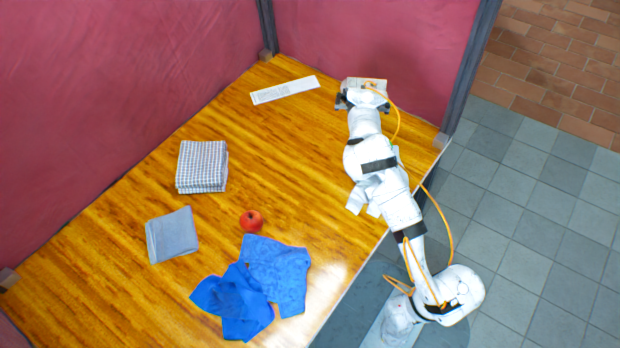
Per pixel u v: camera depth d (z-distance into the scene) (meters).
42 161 1.077
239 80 1.563
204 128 1.434
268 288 1.092
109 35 1.061
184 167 1.256
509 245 1.932
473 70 1.109
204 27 1.318
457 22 1.087
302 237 1.193
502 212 2.029
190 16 1.250
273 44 1.585
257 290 1.097
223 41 1.411
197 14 1.270
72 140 1.125
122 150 1.285
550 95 2.456
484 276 1.853
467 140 2.285
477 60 1.085
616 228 1.968
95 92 1.109
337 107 1.005
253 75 1.576
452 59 1.178
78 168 1.183
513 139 2.280
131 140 1.291
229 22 1.395
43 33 0.933
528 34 2.772
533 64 2.607
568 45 2.699
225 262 1.156
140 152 1.346
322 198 1.264
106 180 1.292
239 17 1.427
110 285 1.129
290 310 1.070
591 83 2.501
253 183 1.301
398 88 1.397
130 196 1.287
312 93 1.514
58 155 1.109
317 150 1.367
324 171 1.319
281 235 1.198
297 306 1.072
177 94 1.363
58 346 1.043
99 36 1.041
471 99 2.455
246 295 1.066
